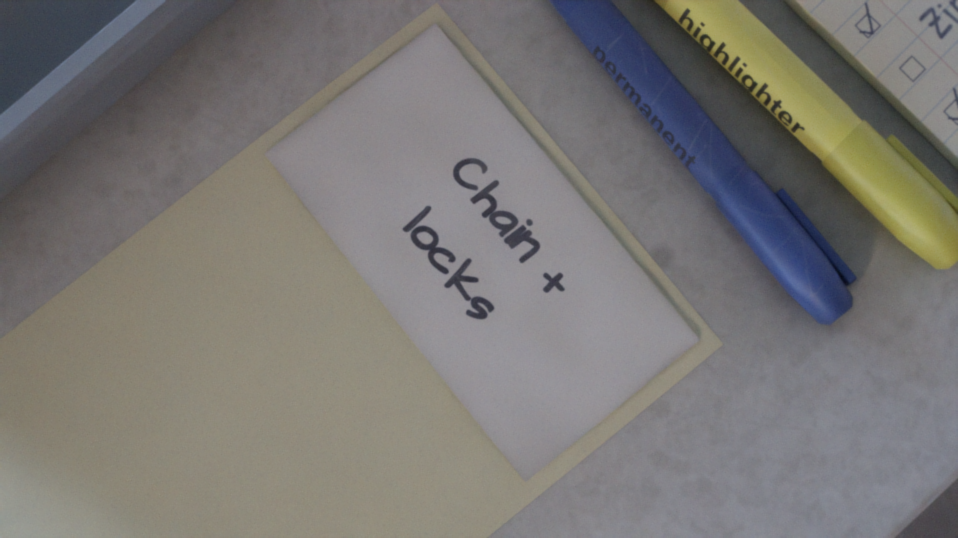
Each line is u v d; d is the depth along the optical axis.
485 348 0.388
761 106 0.402
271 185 0.399
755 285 0.393
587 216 0.395
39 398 0.388
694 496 0.382
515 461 0.382
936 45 0.398
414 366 0.389
